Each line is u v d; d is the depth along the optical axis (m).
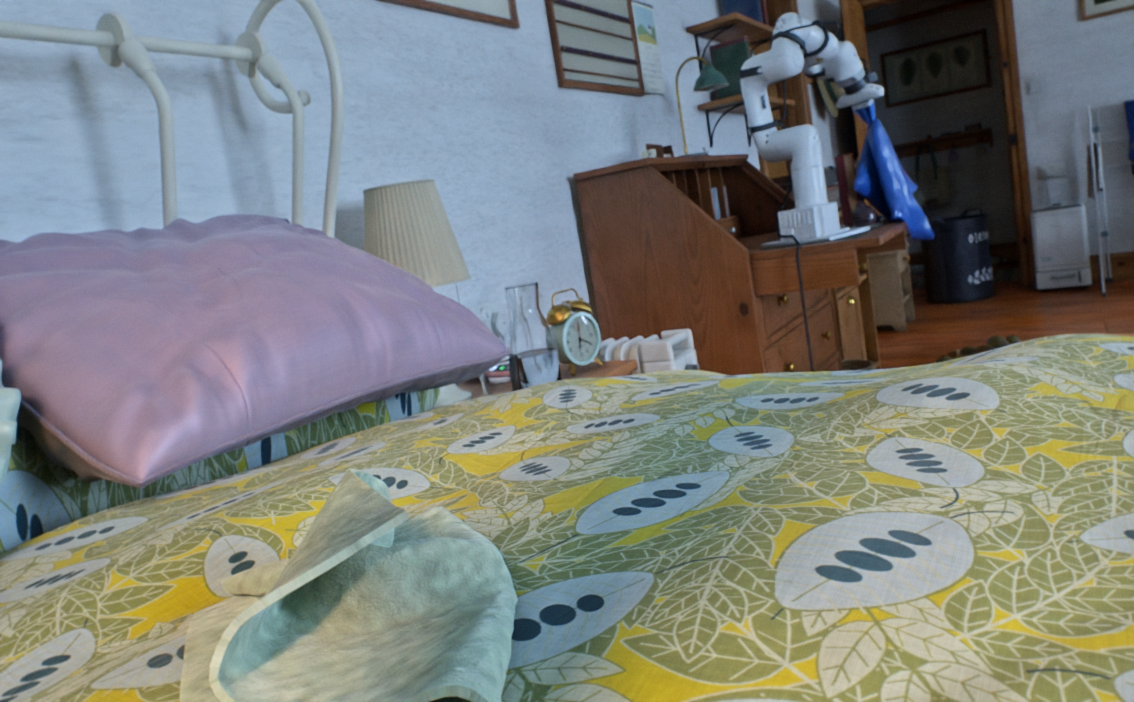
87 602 0.391
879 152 2.150
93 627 0.374
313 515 0.473
